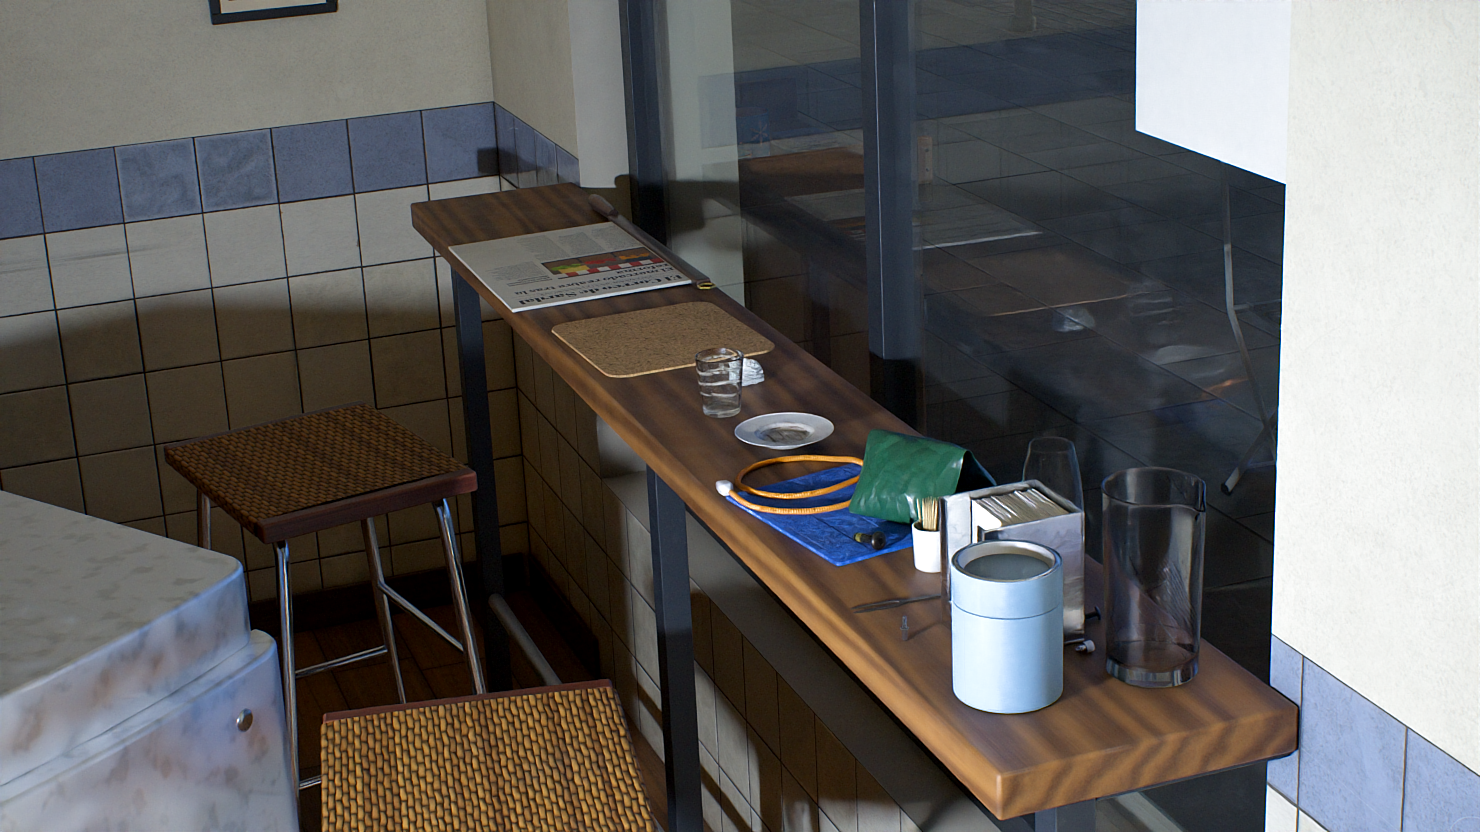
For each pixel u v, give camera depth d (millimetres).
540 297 3355
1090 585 2286
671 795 3162
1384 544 1856
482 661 4548
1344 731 1955
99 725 2345
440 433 4718
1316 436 1926
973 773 1974
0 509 2730
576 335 3174
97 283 4388
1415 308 1768
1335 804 1987
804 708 3307
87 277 4378
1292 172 1900
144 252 4402
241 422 4566
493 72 4518
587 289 3379
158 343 4462
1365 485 1869
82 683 2318
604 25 3961
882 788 3051
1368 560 1881
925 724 2062
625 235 3658
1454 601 1778
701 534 3927
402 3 4434
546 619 4726
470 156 4570
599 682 2648
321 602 4722
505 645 4240
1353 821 1964
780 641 3500
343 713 2605
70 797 2286
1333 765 1980
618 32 3974
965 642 2027
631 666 4208
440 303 4637
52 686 2285
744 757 3624
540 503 4707
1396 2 1731
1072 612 2148
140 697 2391
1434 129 1711
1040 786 1942
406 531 4755
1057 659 2033
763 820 3580
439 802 2404
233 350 4518
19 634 2377
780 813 3491
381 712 2603
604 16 3957
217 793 2470
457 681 4467
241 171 4421
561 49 4012
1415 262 1759
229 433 3554
